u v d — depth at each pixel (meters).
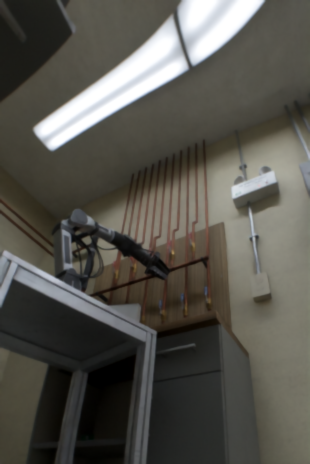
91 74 1.799
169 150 2.260
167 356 0.961
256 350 1.231
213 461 0.737
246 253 1.518
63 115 1.939
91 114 1.942
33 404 1.699
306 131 1.787
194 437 0.789
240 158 1.907
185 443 0.792
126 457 0.717
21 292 0.716
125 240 1.219
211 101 1.939
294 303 1.258
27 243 2.443
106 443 0.934
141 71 1.727
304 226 1.432
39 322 0.840
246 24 1.634
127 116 2.026
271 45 1.691
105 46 1.701
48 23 0.710
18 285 0.631
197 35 1.604
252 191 1.618
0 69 0.776
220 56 1.719
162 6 1.596
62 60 1.761
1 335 0.881
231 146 2.069
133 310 1.293
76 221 1.006
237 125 2.084
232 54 1.712
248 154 1.930
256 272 1.430
